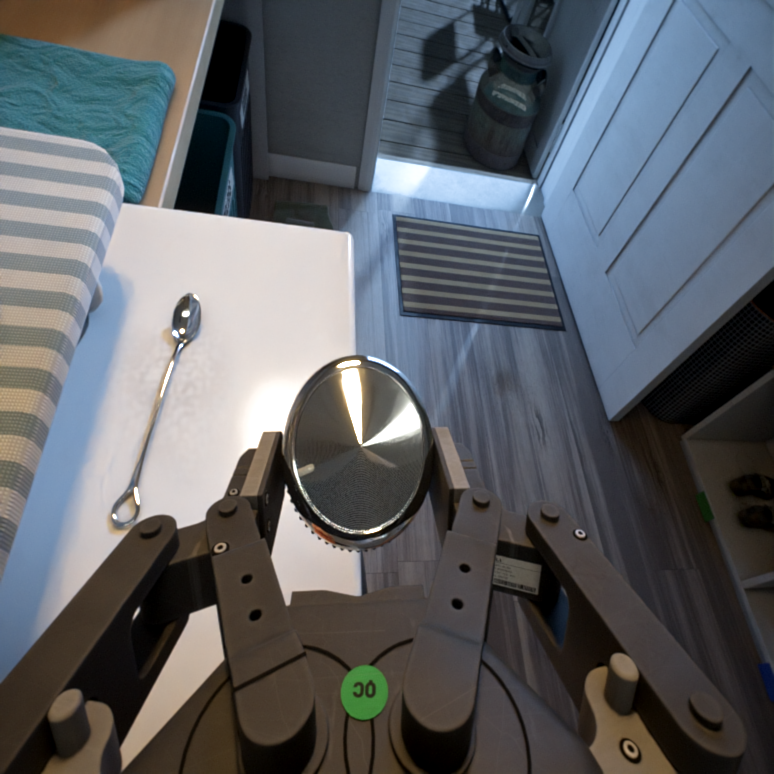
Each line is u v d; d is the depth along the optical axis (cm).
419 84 243.8
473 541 10.2
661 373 141.2
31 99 48.6
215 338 33.6
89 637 8.5
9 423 20.2
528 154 228.8
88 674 8.3
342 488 14.2
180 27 64.0
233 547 10.6
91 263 25.5
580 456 155.0
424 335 164.8
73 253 25.0
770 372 132.8
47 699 7.5
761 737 125.0
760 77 111.5
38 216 25.6
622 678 8.1
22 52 51.3
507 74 198.9
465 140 225.2
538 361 170.8
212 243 37.7
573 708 118.2
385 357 156.7
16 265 23.9
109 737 7.8
